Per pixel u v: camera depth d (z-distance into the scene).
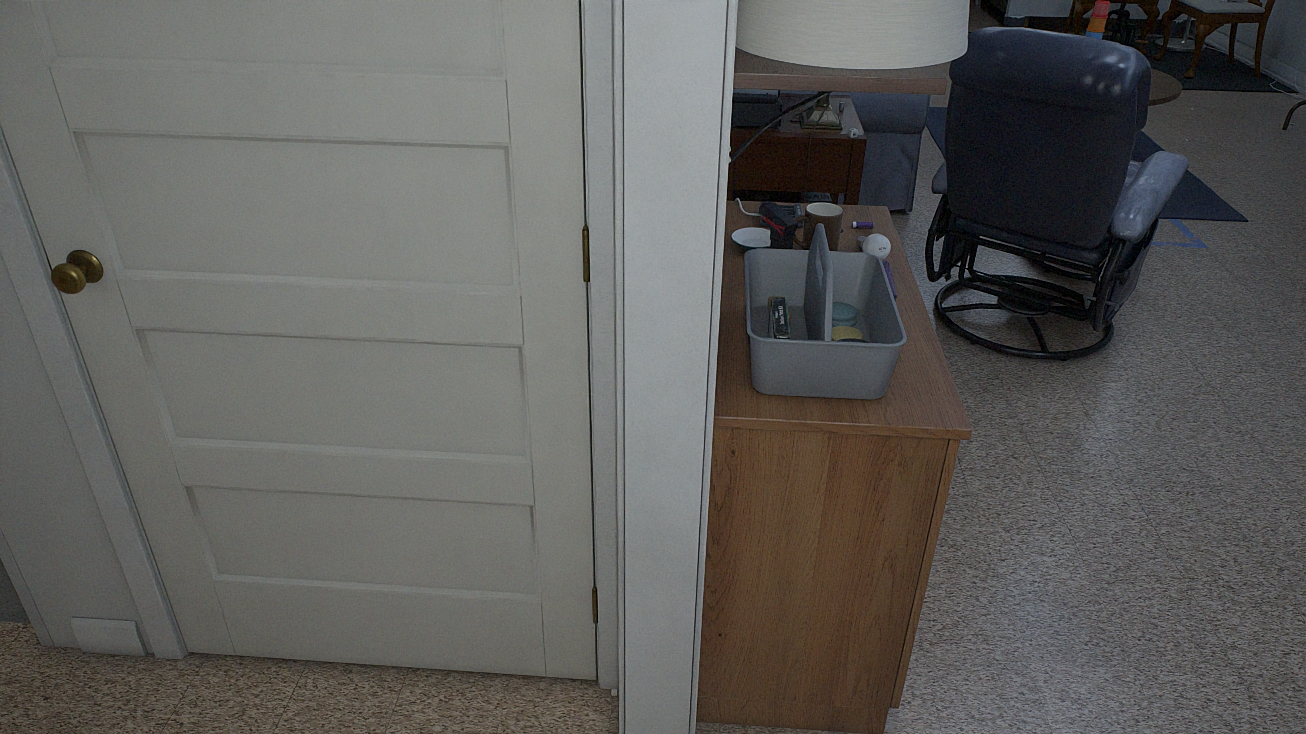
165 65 1.397
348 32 1.357
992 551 2.401
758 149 3.497
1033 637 2.157
